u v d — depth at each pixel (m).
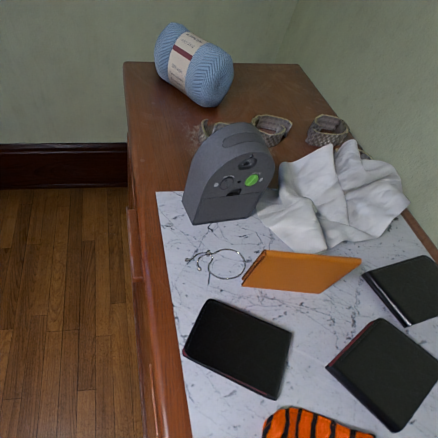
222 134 0.290
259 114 0.520
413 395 0.261
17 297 0.900
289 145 0.476
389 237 0.377
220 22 0.733
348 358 0.276
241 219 0.381
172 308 0.313
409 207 0.466
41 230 1.041
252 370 0.266
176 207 0.387
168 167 0.433
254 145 0.279
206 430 0.251
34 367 0.794
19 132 0.951
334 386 0.275
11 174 1.080
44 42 0.739
